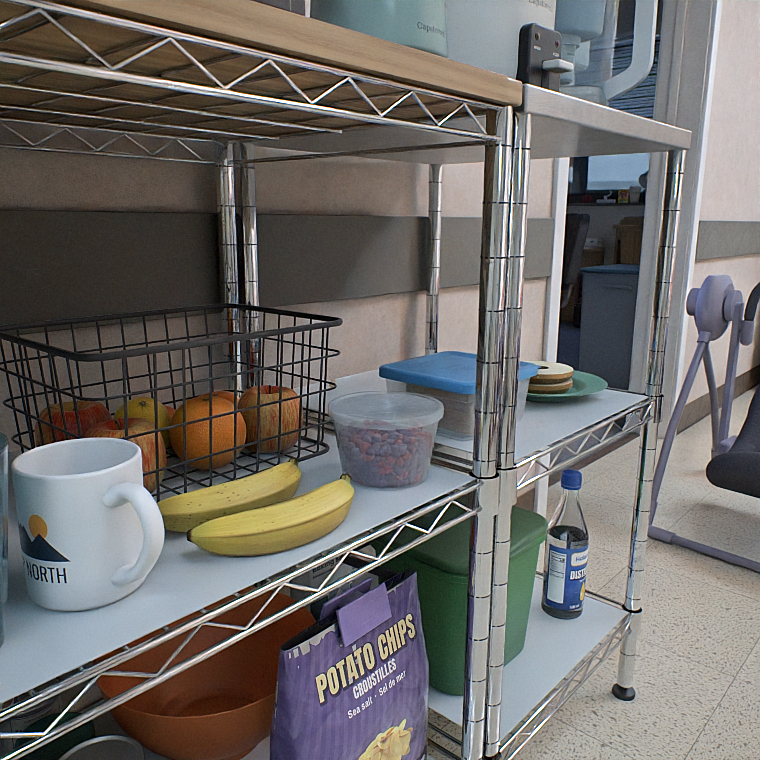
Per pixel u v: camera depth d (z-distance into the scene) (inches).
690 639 52.00
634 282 114.44
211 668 36.22
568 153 40.47
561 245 66.27
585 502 77.22
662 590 58.89
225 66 18.85
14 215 29.62
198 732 27.92
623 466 88.70
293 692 24.47
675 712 44.24
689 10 88.80
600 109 29.67
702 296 70.85
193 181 36.42
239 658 36.55
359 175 45.45
